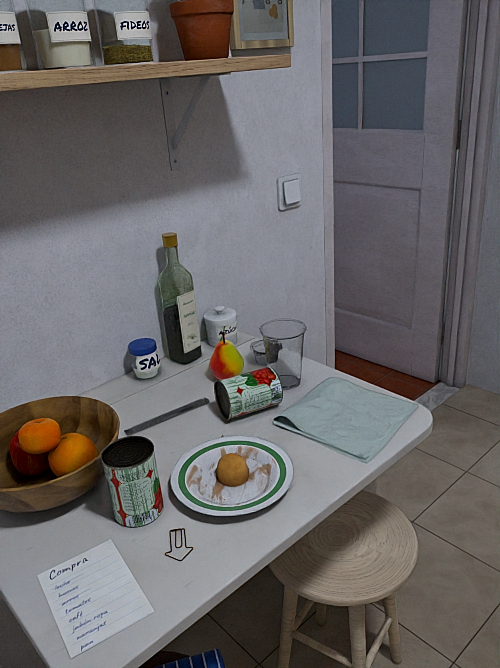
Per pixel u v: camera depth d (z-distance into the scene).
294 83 1.369
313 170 1.496
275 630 1.503
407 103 2.199
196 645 1.480
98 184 1.102
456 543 1.725
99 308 1.177
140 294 1.236
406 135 2.231
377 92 2.272
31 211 1.029
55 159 1.032
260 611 1.559
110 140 1.093
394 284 2.523
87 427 1.005
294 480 0.903
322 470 0.920
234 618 1.545
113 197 1.130
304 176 1.479
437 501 1.891
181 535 0.809
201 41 1.022
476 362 2.473
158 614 0.697
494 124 2.071
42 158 1.016
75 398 1.006
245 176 1.345
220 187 1.304
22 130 0.981
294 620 1.258
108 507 0.876
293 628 1.270
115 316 1.209
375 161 2.371
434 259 2.333
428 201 2.262
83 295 1.145
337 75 2.374
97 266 1.148
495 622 1.478
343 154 2.471
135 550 0.793
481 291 2.342
